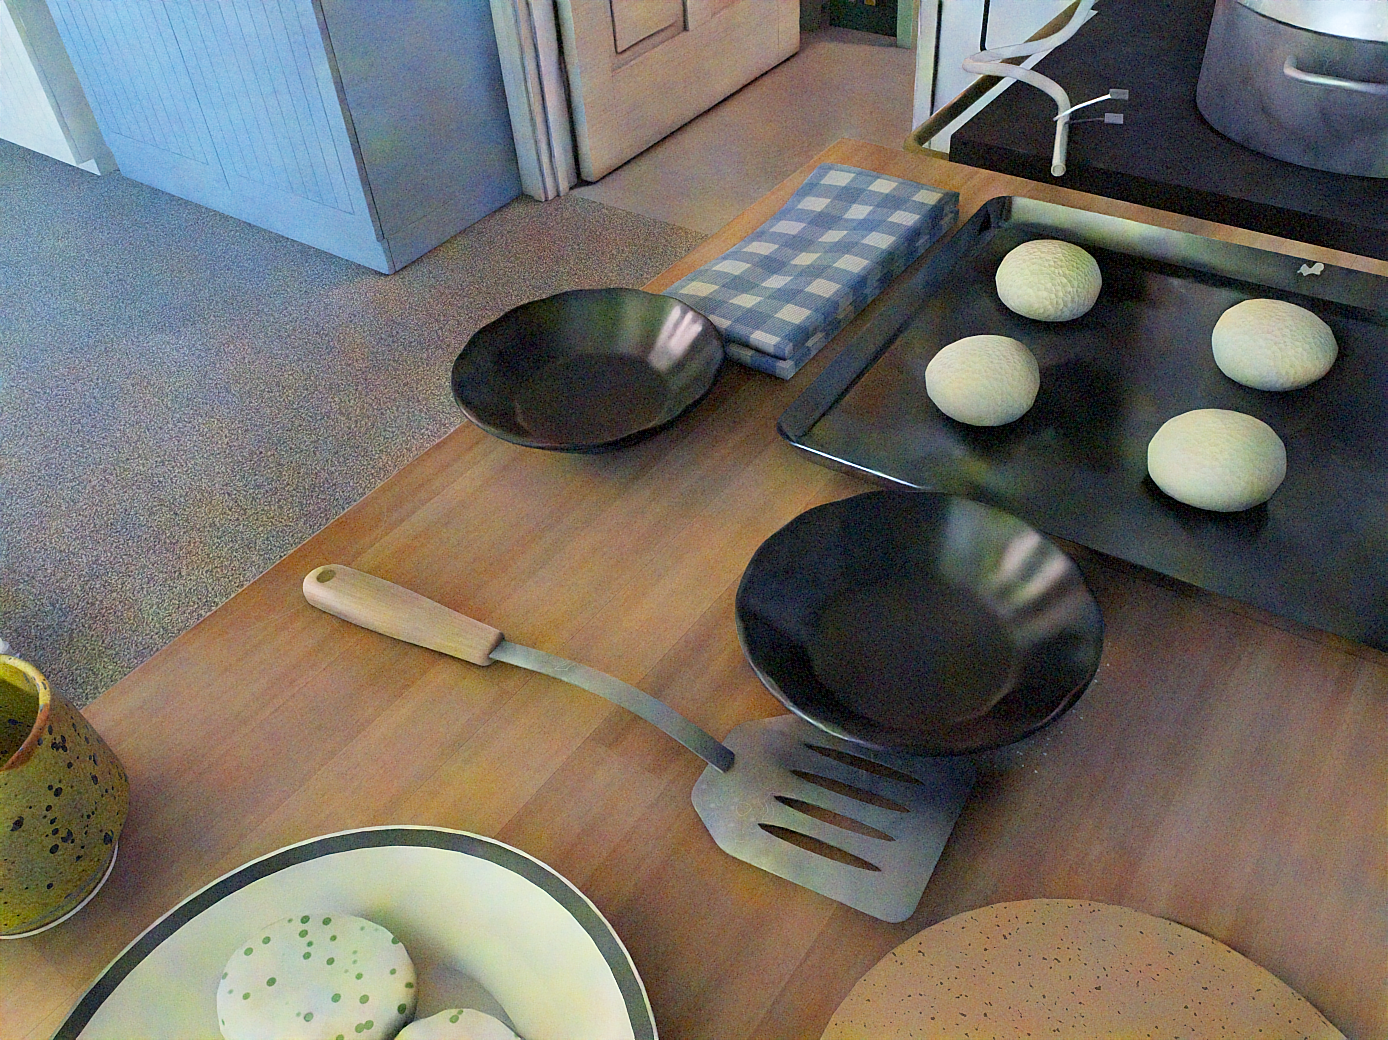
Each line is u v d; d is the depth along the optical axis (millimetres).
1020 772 464
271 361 2252
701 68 2887
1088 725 478
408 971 393
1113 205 795
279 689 523
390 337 2287
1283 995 381
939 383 618
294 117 2326
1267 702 481
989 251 757
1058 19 1219
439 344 2256
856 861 439
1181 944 397
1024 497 580
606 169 2726
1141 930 401
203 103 2496
